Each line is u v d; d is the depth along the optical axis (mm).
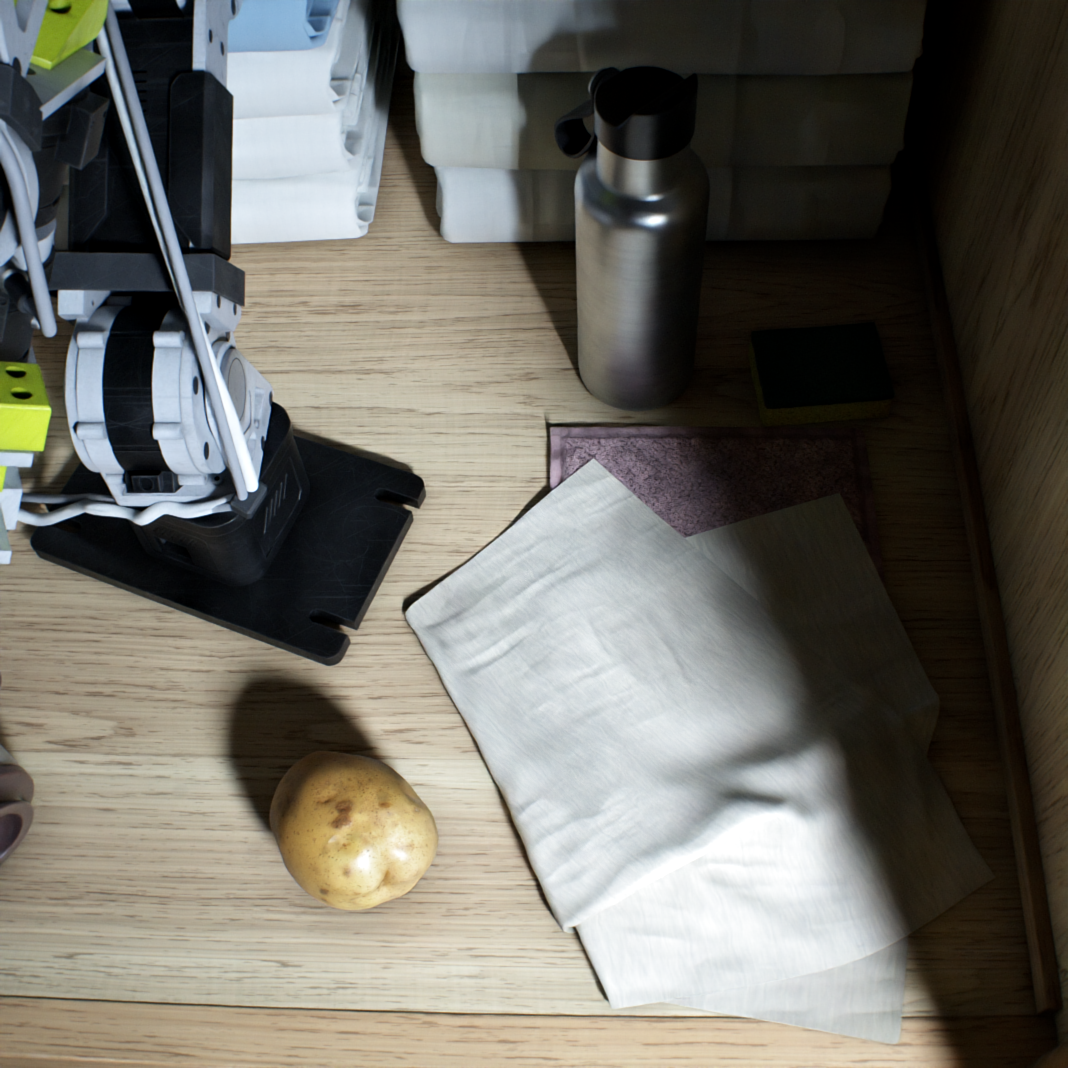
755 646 725
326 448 800
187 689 733
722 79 765
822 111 768
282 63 771
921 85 894
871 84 763
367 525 771
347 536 768
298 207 863
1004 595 717
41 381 488
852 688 705
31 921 667
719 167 831
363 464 793
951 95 817
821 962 640
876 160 800
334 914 665
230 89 779
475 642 738
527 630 739
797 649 723
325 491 784
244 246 904
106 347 618
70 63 463
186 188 619
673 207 679
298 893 671
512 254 889
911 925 648
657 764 689
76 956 657
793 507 772
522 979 645
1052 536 639
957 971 637
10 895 675
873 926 648
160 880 677
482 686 721
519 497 789
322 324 864
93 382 615
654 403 808
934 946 644
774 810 653
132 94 563
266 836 687
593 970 646
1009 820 675
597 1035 628
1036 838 654
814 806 663
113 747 716
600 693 713
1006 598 714
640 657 725
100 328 624
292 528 772
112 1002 644
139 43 620
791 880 660
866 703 696
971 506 756
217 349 638
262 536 740
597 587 748
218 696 730
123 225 625
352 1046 630
